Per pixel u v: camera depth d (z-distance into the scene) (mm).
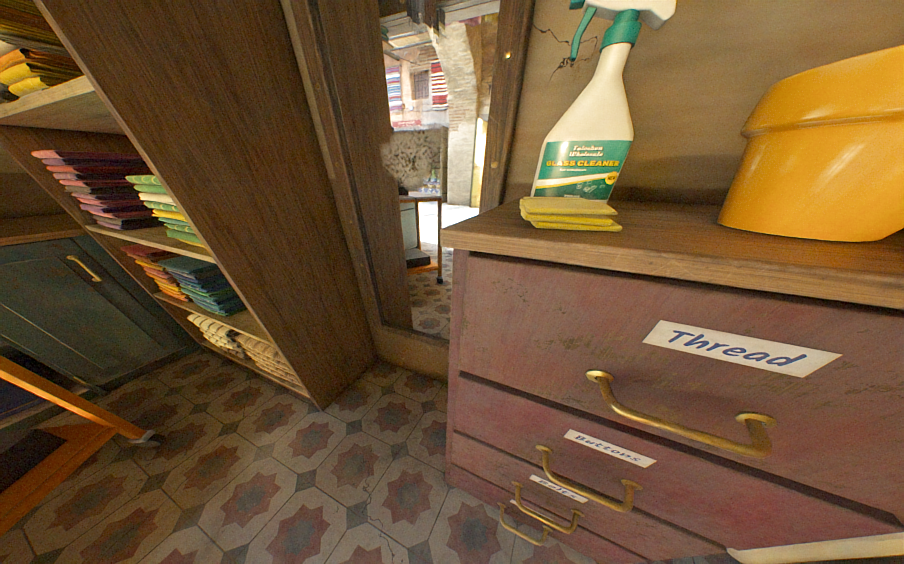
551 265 187
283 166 560
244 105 467
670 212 303
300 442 843
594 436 280
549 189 341
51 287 807
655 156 381
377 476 752
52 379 993
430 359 1012
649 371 199
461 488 647
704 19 294
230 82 440
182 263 750
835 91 141
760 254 148
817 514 214
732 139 340
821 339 140
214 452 811
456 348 315
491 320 239
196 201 449
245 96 464
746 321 150
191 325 1124
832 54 274
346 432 877
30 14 416
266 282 606
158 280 931
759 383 169
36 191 1012
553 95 388
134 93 355
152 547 606
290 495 706
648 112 357
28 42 425
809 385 156
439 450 823
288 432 875
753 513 246
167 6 357
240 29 431
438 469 771
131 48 342
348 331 940
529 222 235
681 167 376
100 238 828
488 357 275
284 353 716
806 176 164
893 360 132
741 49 296
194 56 394
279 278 633
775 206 182
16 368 552
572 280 180
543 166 332
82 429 698
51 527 638
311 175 624
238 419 918
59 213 1073
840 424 162
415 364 1090
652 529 352
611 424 265
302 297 711
